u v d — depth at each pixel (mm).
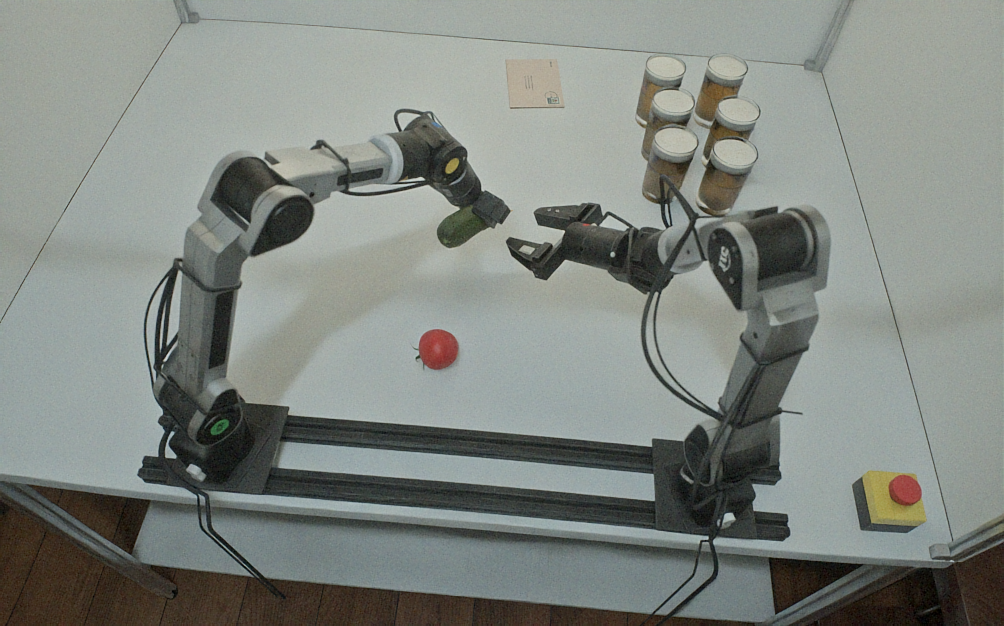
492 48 1513
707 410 711
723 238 622
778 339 630
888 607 1522
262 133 1327
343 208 1224
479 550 1534
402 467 949
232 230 675
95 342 1045
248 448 904
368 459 954
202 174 1258
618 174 1302
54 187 1162
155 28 1425
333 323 1082
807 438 1000
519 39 1526
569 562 1527
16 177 1065
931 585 1592
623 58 1510
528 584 1497
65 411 977
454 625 1655
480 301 1118
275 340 1060
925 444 1002
